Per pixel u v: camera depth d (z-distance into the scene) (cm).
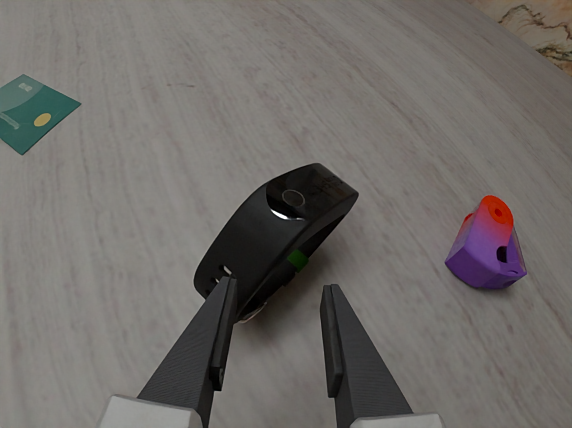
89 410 10.5
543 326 15.3
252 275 10.2
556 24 38.2
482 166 21.7
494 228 15.9
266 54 25.0
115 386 11.3
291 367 12.9
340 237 16.7
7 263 13.0
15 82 20.1
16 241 13.7
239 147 19.0
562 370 13.9
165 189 16.7
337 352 7.3
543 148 25.2
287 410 11.9
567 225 20.2
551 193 21.8
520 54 38.7
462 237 16.3
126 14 27.2
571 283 17.3
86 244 14.4
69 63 22.0
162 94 20.8
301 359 13.2
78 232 14.6
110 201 15.9
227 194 17.1
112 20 26.4
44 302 12.5
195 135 19.1
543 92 32.7
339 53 26.8
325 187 11.9
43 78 20.7
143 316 13.1
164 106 20.1
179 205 16.3
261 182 17.8
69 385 10.8
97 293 13.3
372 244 16.7
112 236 14.9
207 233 15.7
